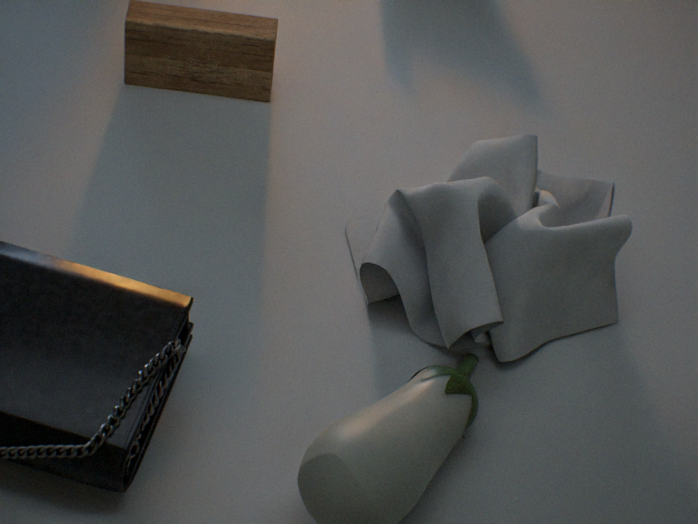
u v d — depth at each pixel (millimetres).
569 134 1397
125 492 1136
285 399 1198
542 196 1291
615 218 1224
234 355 1217
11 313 1142
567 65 1450
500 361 1229
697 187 1374
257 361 1216
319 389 1206
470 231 1184
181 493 1140
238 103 1379
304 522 1136
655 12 1507
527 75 1437
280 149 1352
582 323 1259
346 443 1085
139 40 1343
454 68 1433
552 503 1166
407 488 1091
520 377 1232
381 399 1149
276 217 1305
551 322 1247
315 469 1084
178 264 1265
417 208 1229
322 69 1415
